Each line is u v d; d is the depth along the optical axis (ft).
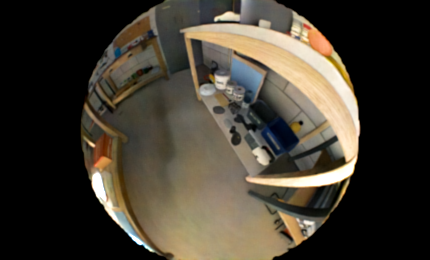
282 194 2.044
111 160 1.688
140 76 4.463
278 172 2.398
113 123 3.290
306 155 1.820
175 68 5.096
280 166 2.488
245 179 2.345
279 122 2.162
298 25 0.497
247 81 2.539
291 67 0.381
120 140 2.348
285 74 0.444
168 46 3.670
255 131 2.322
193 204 1.983
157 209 1.773
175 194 2.085
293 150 2.452
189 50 2.008
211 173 2.431
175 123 3.264
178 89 4.339
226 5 0.913
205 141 2.921
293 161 2.540
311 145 1.772
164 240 1.154
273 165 2.517
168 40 3.355
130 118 3.424
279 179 0.908
